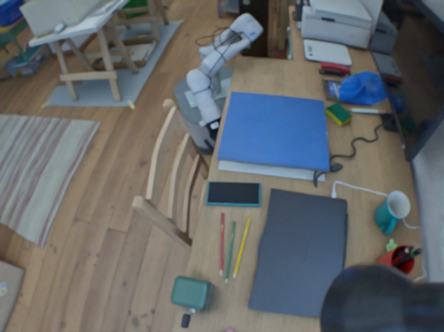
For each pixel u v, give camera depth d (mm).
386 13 640
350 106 866
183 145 811
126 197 1593
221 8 2651
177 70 2253
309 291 536
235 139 759
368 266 253
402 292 186
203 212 703
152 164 637
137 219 1503
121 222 1500
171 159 1720
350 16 973
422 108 485
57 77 2519
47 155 1864
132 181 1654
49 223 1518
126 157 1768
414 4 474
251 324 529
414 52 502
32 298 1225
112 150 1817
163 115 1952
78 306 1210
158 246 1401
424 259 575
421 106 490
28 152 1916
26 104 2343
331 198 661
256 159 714
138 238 1436
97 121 2006
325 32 1089
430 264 540
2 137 2100
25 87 2561
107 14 1531
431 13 424
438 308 144
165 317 1175
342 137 794
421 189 673
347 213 654
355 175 714
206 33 2586
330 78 957
